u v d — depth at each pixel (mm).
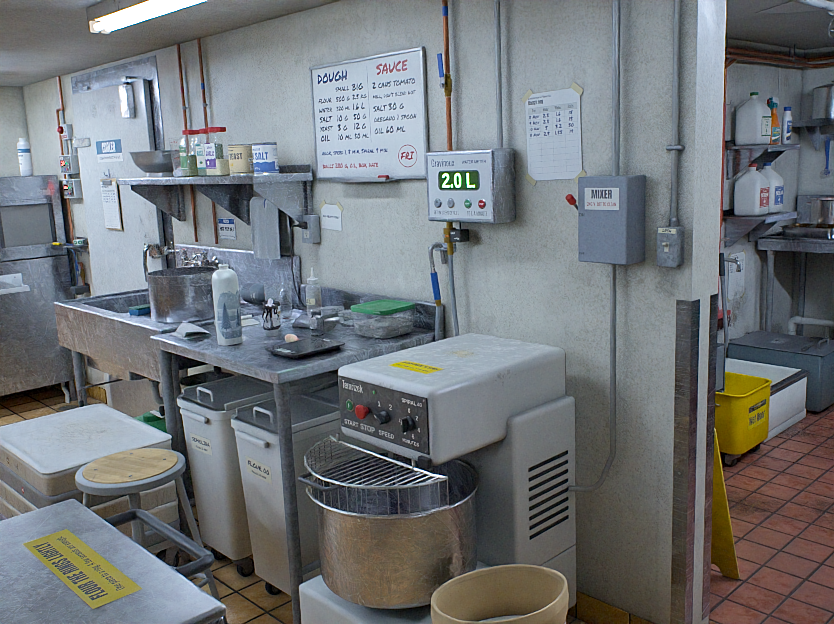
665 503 2338
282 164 3446
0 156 5447
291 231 3262
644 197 2218
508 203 2528
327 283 3349
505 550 2354
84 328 3578
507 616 2146
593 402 2466
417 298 2965
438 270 2862
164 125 4142
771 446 4084
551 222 2473
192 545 894
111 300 3929
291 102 3330
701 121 2111
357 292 3174
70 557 878
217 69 3696
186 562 3134
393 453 2235
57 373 5288
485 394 2192
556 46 2359
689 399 2228
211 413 2807
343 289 3256
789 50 5012
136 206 4421
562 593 1980
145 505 2904
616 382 2394
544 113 2424
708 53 2099
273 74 3389
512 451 2271
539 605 2133
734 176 4679
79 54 4104
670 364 2255
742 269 4979
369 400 2229
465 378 2148
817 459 3886
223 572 3045
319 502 2117
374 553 2071
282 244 3490
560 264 2473
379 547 2065
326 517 2143
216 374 3522
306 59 3213
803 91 5322
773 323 5404
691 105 2091
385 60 2870
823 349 4560
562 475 2436
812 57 5249
